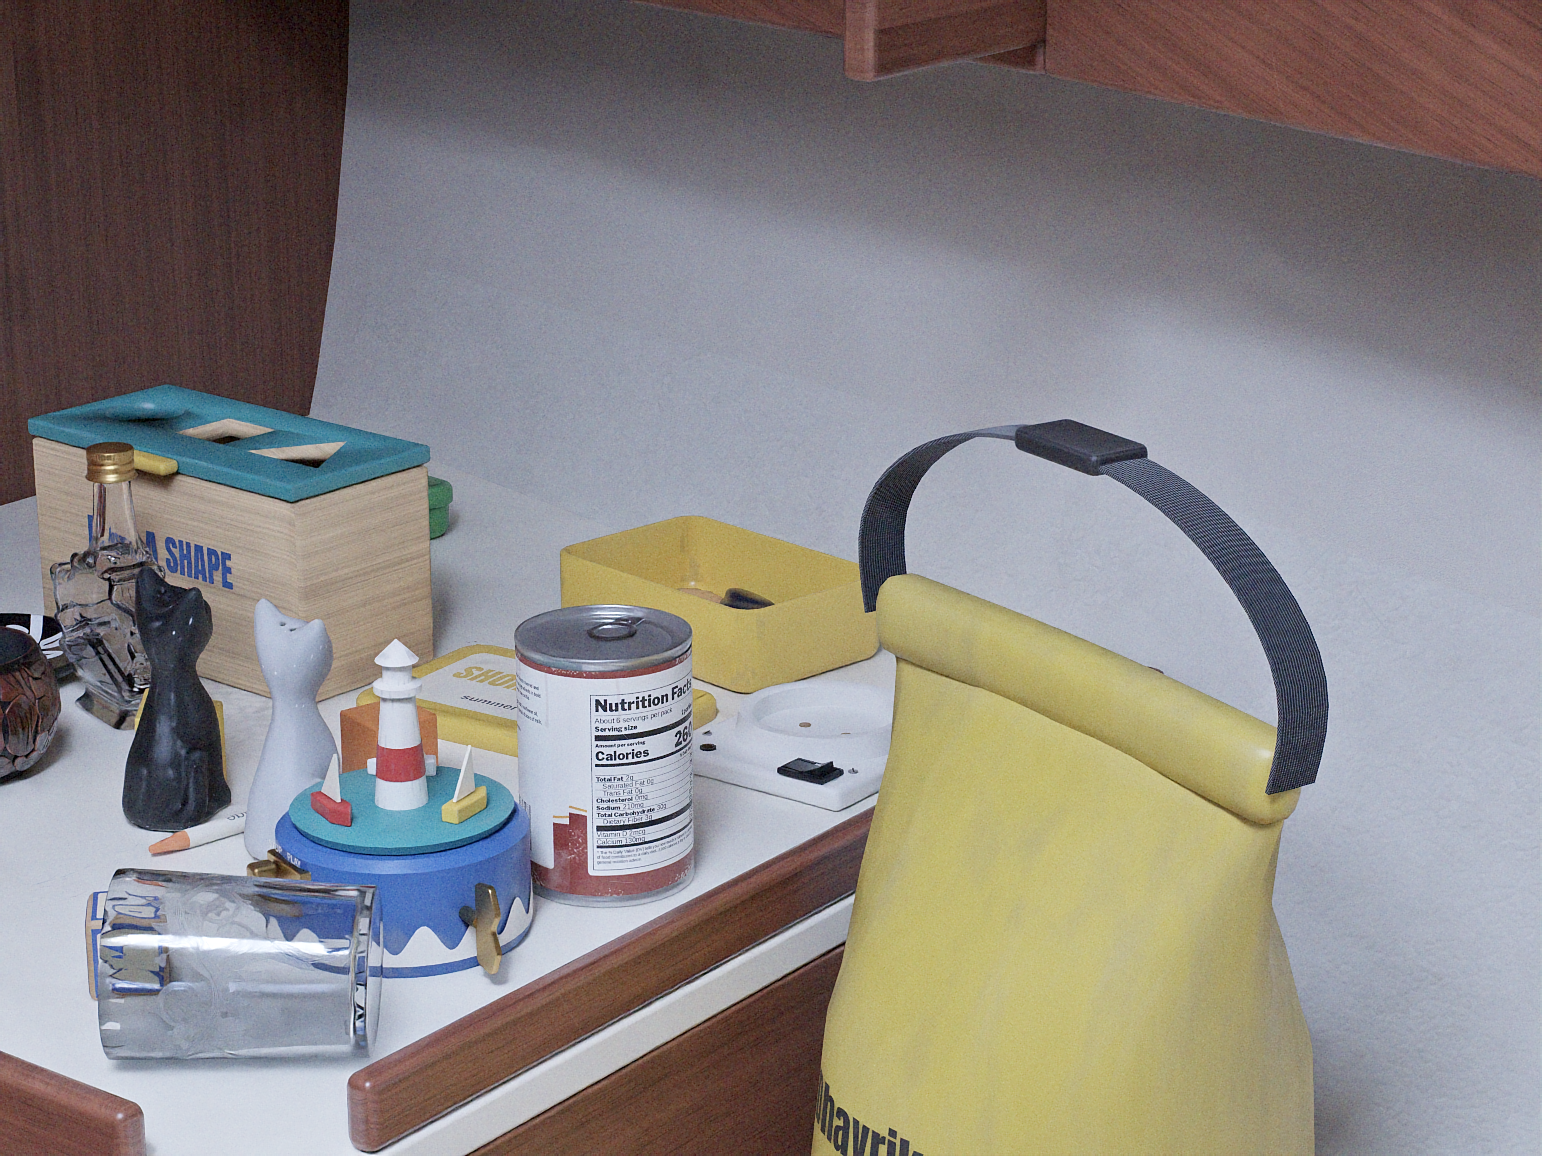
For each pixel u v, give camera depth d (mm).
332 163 2170
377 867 1333
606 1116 1309
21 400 1994
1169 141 1612
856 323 1795
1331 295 1534
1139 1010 1229
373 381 2144
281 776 1450
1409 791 1484
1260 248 1571
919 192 1754
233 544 1653
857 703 1615
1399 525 1500
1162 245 1622
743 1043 1378
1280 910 1535
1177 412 1618
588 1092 1297
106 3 1992
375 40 2138
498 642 1749
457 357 2075
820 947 1412
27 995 1332
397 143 2126
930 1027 1272
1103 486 1656
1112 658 1270
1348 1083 1483
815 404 1820
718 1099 1370
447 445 2076
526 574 1861
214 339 2113
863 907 1345
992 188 1710
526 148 2020
